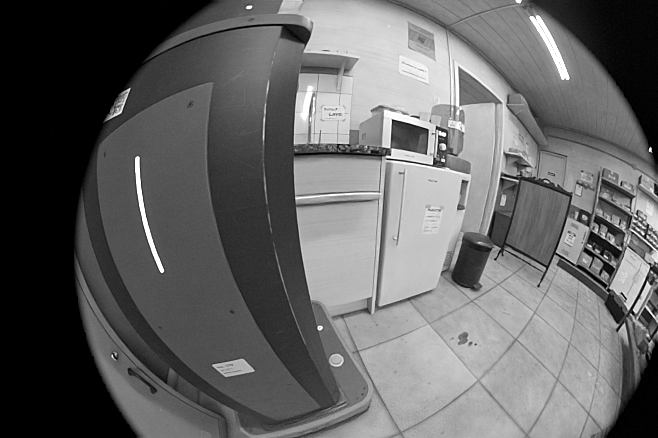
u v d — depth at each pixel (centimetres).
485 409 41.8
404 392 56.3
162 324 6.0
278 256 11.6
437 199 80.2
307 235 61.7
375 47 61.6
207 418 19.0
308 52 43.3
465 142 198.2
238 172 7.6
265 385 15.9
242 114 5.9
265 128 7.3
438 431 38.0
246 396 14.7
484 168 184.7
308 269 68.2
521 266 156.2
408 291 103.8
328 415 30.8
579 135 91.5
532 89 88.2
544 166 204.5
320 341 21.1
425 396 53.8
